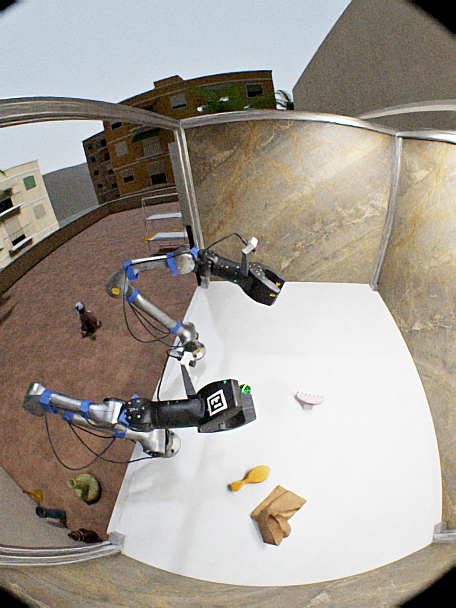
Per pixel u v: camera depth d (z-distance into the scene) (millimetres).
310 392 658
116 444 1159
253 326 960
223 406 335
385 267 907
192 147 805
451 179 302
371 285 1031
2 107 91
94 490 818
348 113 978
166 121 598
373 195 753
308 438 528
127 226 5595
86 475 900
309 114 579
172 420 365
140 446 574
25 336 2231
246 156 798
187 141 787
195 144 793
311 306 1006
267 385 715
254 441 558
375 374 640
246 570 207
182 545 292
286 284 1179
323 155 710
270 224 997
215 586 154
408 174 547
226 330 963
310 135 665
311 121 618
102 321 2282
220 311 1072
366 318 874
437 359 462
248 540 296
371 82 516
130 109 377
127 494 427
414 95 289
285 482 431
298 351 810
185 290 2546
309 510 338
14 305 3063
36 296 3149
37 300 3011
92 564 130
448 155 267
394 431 442
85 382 1610
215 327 988
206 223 1060
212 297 1173
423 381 521
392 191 678
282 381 717
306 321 932
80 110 234
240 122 693
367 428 491
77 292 2948
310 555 209
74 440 1154
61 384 1591
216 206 989
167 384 771
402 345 699
